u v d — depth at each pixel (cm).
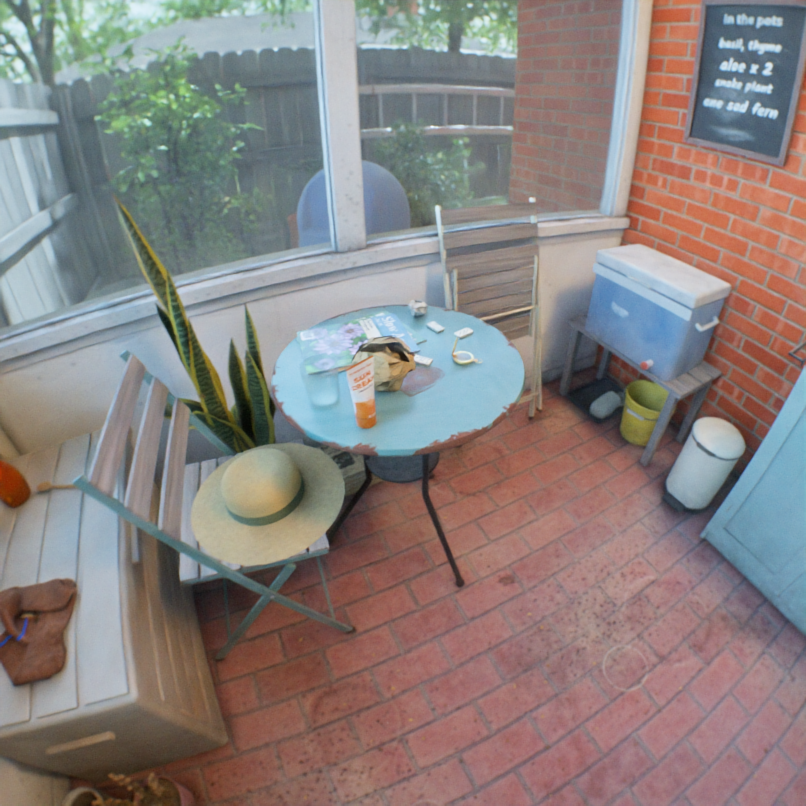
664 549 129.2
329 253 128.0
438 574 128.0
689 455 134.2
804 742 68.6
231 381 124.6
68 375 105.5
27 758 49.1
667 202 152.1
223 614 114.1
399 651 107.4
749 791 63.2
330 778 78.3
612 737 82.9
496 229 142.6
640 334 147.1
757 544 108.0
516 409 194.1
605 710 89.2
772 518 102.1
